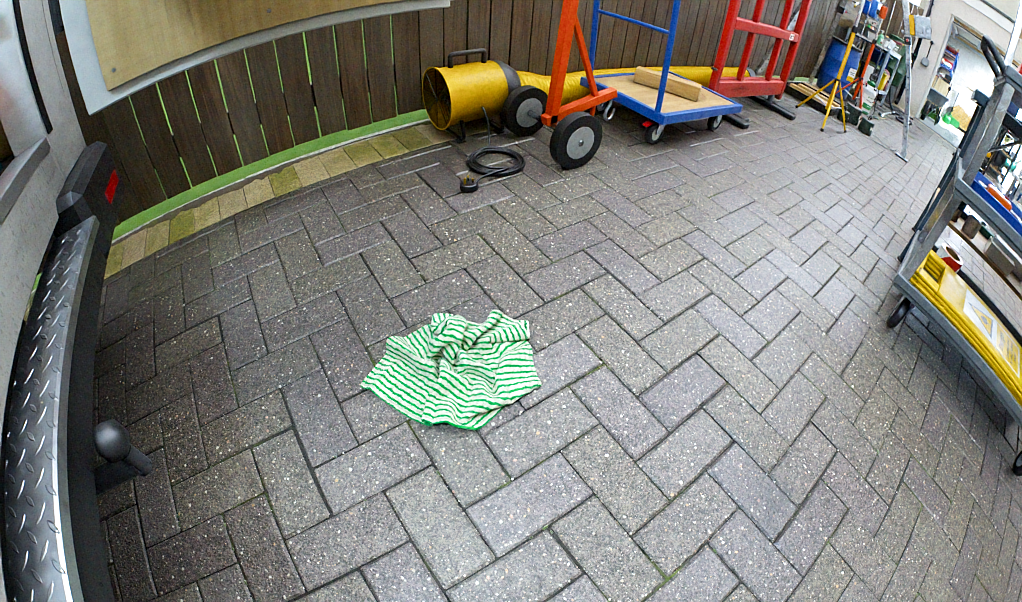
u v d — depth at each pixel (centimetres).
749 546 62.5
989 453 70.2
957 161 83.5
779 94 225.7
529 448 74.6
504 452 73.8
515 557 61.6
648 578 59.6
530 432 76.7
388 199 122.6
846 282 113.7
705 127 182.8
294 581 54.7
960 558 52.4
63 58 57.7
